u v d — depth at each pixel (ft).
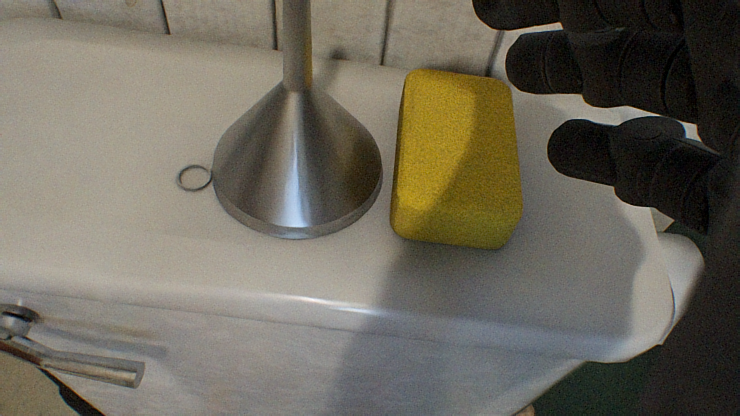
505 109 1.068
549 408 2.589
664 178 0.584
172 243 0.930
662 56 0.520
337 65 1.269
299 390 1.426
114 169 1.009
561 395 2.472
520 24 0.582
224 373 1.359
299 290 0.908
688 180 0.560
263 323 1.072
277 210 0.929
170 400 1.622
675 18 0.422
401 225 0.952
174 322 1.107
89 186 0.980
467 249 0.990
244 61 1.236
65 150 1.023
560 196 1.094
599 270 0.995
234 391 1.485
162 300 0.923
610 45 0.577
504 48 1.301
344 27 1.289
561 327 0.924
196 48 1.247
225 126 1.106
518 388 1.266
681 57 0.503
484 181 0.946
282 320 0.949
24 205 0.941
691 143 0.591
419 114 1.031
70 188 0.973
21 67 1.142
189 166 1.023
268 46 1.353
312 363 1.242
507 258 0.988
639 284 0.989
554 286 0.963
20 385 3.179
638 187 0.622
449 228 0.938
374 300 0.913
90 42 1.214
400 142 0.997
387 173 1.079
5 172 0.978
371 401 1.454
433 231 0.950
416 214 0.913
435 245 0.987
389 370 1.238
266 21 1.295
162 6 1.304
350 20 1.272
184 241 0.934
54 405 3.134
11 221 0.920
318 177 0.921
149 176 1.008
